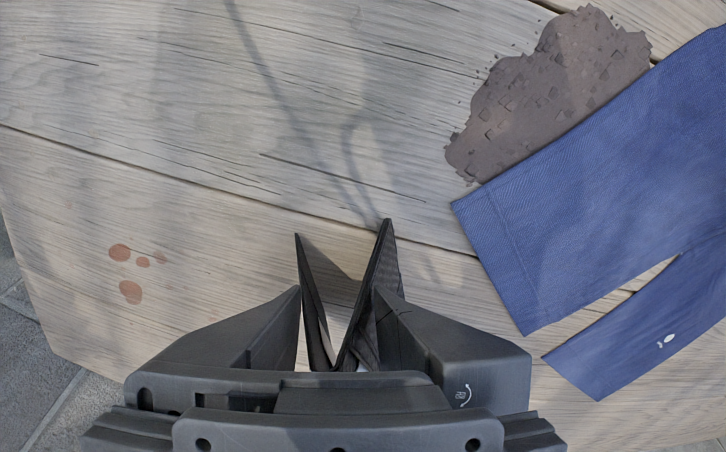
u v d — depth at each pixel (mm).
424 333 72
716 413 287
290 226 189
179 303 227
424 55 144
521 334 215
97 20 146
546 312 201
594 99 140
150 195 188
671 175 152
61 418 261
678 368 233
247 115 163
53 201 199
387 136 161
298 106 159
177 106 163
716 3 111
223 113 163
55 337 279
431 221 180
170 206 190
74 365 320
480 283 196
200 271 211
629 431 290
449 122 156
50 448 230
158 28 146
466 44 140
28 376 282
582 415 267
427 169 167
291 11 140
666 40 125
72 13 144
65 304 249
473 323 212
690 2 114
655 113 137
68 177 189
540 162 154
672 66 127
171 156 176
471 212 172
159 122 168
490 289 198
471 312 208
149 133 171
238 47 148
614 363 225
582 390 242
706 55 120
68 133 175
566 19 129
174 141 172
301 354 239
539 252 180
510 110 148
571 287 190
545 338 216
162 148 174
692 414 281
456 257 190
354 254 193
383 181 172
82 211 200
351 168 170
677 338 210
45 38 150
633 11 122
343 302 211
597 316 204
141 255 210
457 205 171
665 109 136
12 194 201
